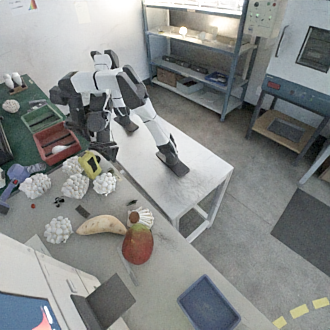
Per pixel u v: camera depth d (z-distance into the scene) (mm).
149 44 2560
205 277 552
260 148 1984
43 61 1886
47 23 1714
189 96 2554
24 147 1022
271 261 1248
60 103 687
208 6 1734
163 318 502
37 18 1632
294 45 1241
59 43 1894
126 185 817
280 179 1704
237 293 534
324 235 1331
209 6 1726
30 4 1527
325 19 1021
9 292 182
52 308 236
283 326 998
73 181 787
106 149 735
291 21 1168
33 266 269
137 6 2223
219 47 1829
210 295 532
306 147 1606
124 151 962
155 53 2828
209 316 498
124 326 454
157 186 809
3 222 716
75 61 2115
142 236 540
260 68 2035
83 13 1878
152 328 487
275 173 1753
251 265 1241
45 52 1851
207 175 836
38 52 1807
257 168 1803
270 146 1998
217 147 2020
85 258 620
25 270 241
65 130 1099
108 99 706
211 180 817
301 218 1437
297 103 1463
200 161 893
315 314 1018
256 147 1996
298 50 1240
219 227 1434
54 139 1048
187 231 1426
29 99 1412
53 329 203
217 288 523
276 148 1974
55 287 286
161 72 2754
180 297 513
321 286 1116
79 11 1841
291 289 1124
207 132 2194
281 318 1026
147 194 800
